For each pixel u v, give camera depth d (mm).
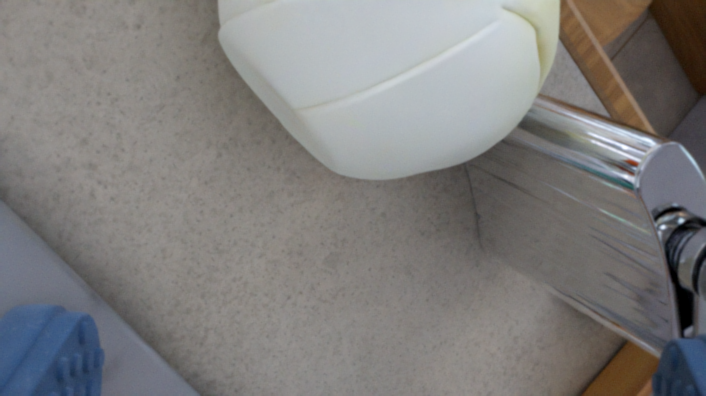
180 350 381
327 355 417
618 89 447
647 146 307
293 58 275
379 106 275
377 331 426
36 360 114
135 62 333
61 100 325
